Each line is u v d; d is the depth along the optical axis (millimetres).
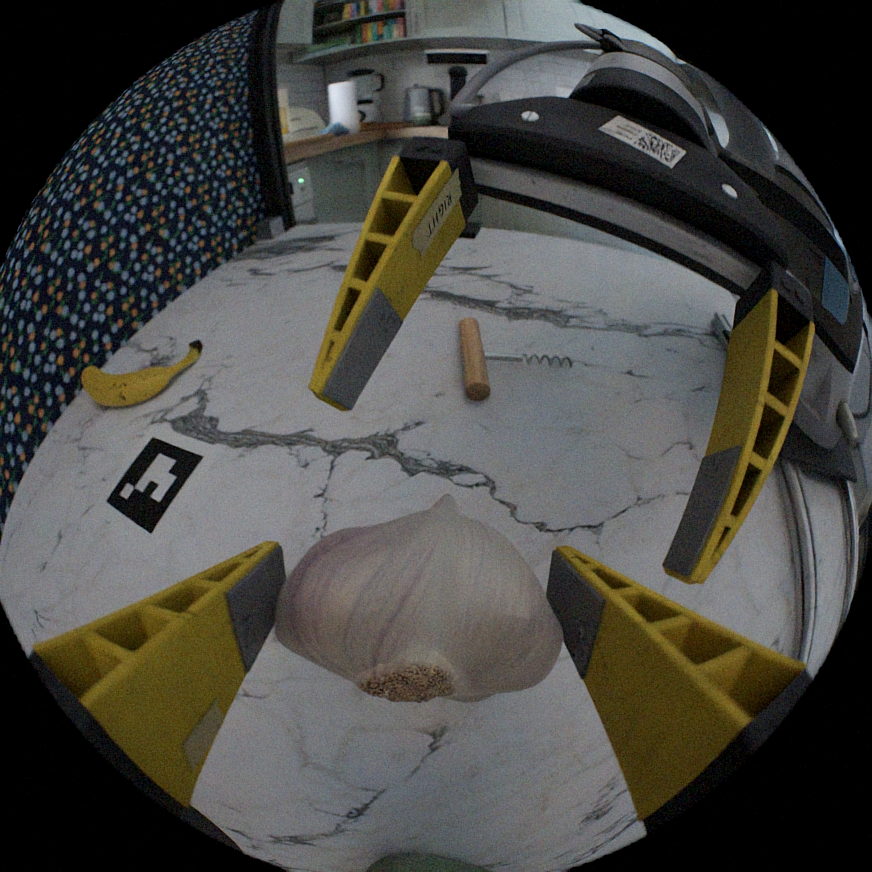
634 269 461
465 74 341
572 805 96
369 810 102
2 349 165
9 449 203
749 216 63
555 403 272
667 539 191
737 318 86
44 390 262
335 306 95
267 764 115
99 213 262
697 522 71
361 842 86
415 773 118
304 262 487
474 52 302
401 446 249
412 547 77
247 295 428
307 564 73
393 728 135
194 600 62
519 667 68
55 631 132
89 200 232
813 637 95
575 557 85
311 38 746
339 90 870
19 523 189
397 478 231
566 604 80
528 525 206
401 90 1363
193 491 226
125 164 259
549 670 72
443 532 82
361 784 113
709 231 78
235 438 259
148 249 374
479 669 69
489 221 1340
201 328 380
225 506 219
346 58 1194
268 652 158
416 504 218
